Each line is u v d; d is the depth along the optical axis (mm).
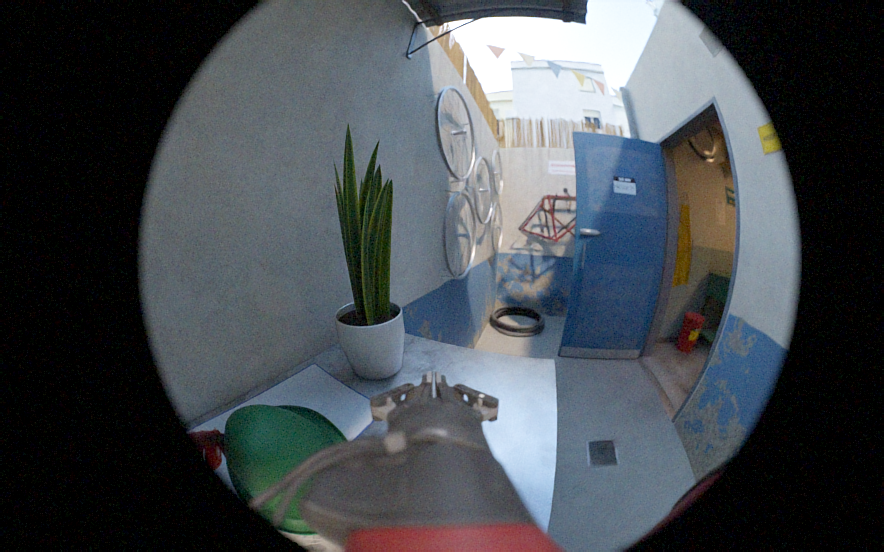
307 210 366
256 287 252
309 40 183
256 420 75
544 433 228
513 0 346
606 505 273
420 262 890
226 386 133
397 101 587
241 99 123
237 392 154
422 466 54
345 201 305
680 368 1031
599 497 340
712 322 1214
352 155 283
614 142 1256
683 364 1060
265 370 241
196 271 118
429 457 61
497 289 2821
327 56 261
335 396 270
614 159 1286
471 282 1653
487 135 1864
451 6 422
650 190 1204
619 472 439
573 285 1566
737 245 393
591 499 347
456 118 1011
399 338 368
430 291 995
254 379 207
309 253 384
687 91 467
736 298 380
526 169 2467
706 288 1256
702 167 1093
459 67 1133
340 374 336
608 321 1479
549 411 274
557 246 2487
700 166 1104
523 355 1758
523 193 2530
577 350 1607
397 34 445
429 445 70
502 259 2742
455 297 1329
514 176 2532
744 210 315
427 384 196
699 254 1276
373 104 486
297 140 296
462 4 407
